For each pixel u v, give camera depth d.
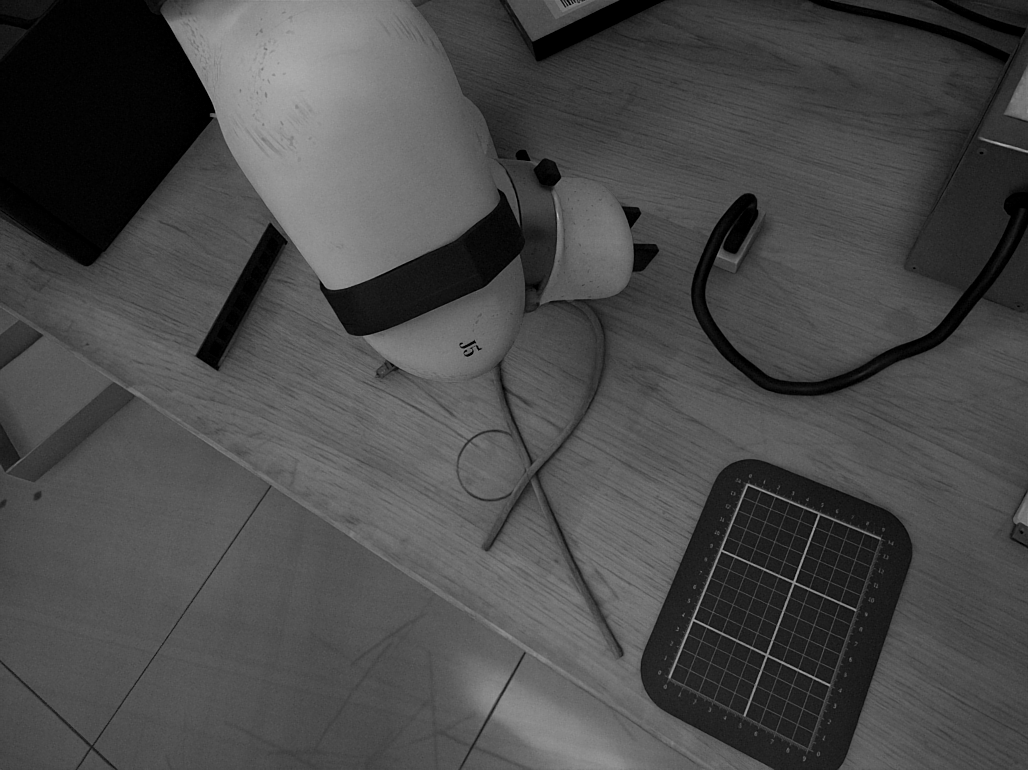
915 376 0.527
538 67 0.699
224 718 1.325
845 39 0.645
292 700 1.315
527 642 0.510
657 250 0.419
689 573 0.504
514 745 1.221
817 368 0.542
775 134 0.623
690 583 0.501
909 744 0.447
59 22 0.593
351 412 0.601
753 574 0.496
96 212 0.690
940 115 0.600
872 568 0.484
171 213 0.717
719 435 0.538
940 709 0.451
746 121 0.633
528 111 0.681
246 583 1.411
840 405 0.529
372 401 0.601
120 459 1.566
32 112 0.605
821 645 0.473
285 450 0.599
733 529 0.509
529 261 0.358
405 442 0.582
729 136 0.631
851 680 0.462
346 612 1.355
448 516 0.553
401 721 1.268
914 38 0.632
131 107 0.675
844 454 0.516
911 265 0.548
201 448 1.539
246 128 0.233
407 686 1.287
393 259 0.265
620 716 1.207
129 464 1.557
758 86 0.644
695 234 0.602
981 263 0.508
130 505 1.521
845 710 0.457
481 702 1.255
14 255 0.735
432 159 0.246
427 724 1.258
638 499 0.532
